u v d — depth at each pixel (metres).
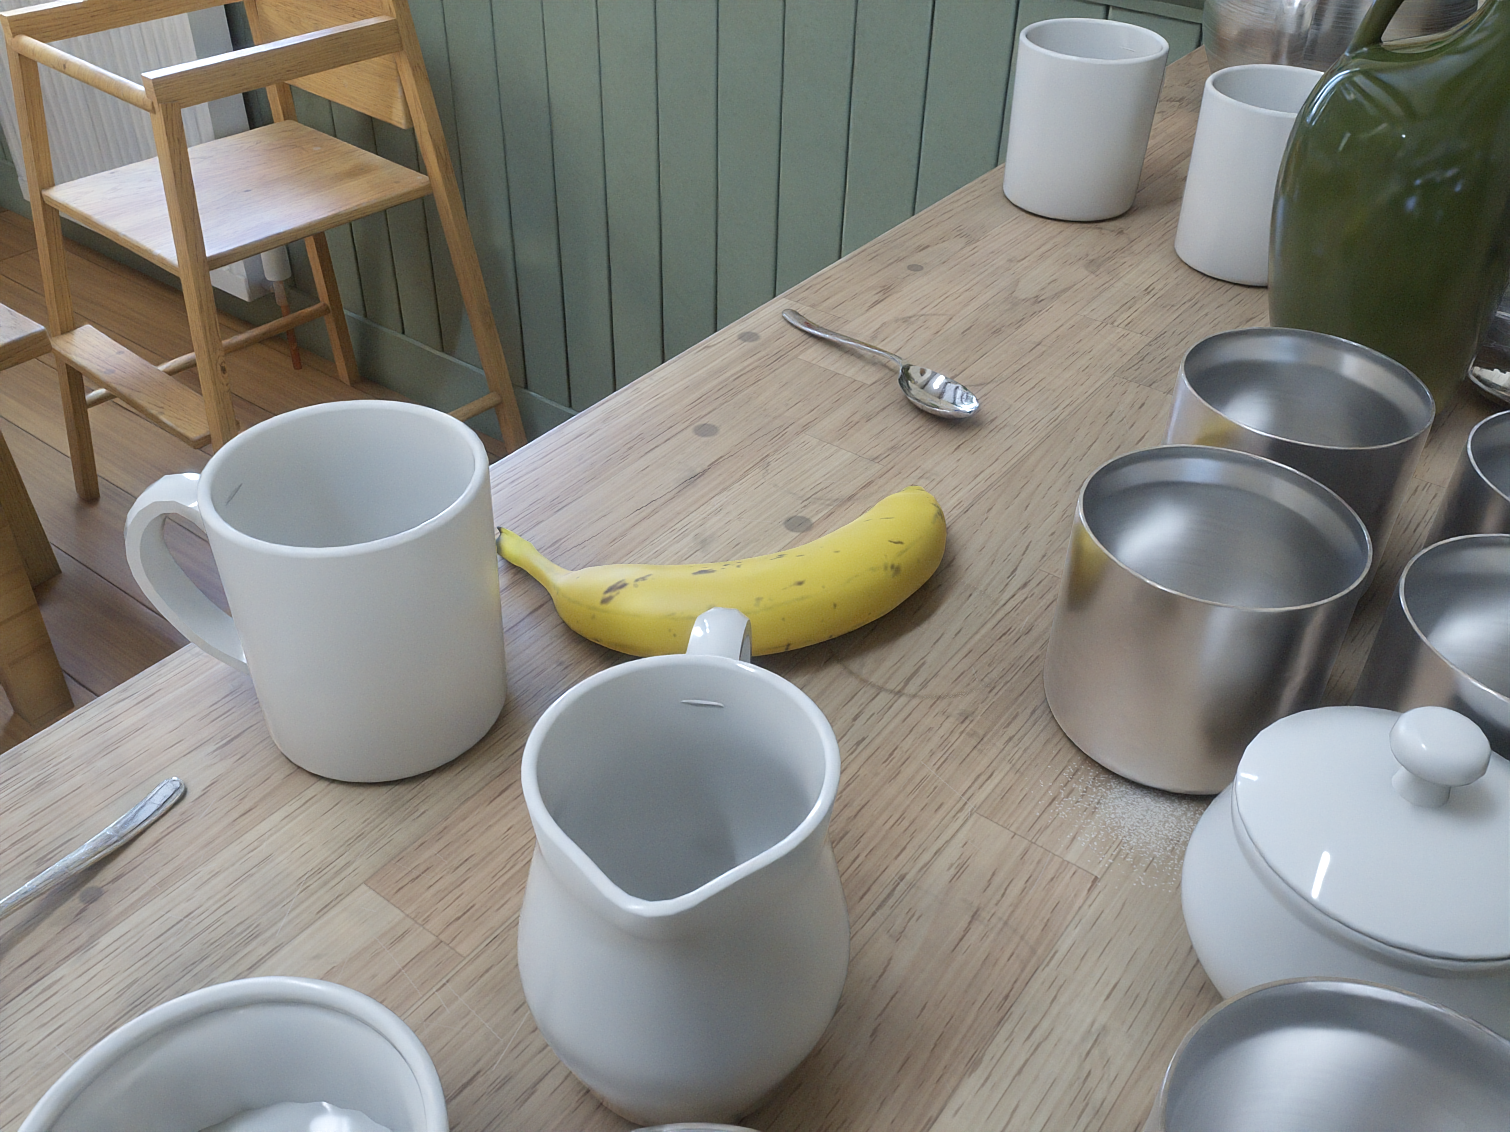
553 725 0.299
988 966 0.368
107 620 1.858
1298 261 0.562
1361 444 0.500
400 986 0.359
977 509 0.542
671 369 0.628
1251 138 0.666
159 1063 0.300
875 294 0.695
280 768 0.421
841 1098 0.336
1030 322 0.673
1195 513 0.445
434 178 1.829
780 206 1.657
